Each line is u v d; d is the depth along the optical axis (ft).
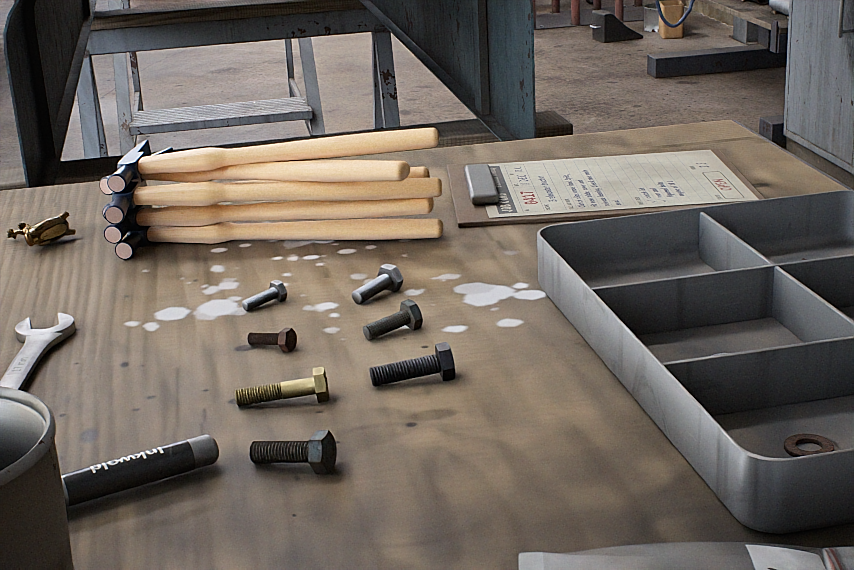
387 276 2.913
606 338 2.461
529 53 5.524
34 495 1.616
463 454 2.216
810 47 12.919
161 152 3.472
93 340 2.758
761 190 3.477
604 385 2.435
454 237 3.251
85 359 2.668
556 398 2.395
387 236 3.220
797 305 2.538
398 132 3.176
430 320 2.766
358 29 10.256
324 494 2.116
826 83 12.671
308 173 3.141
